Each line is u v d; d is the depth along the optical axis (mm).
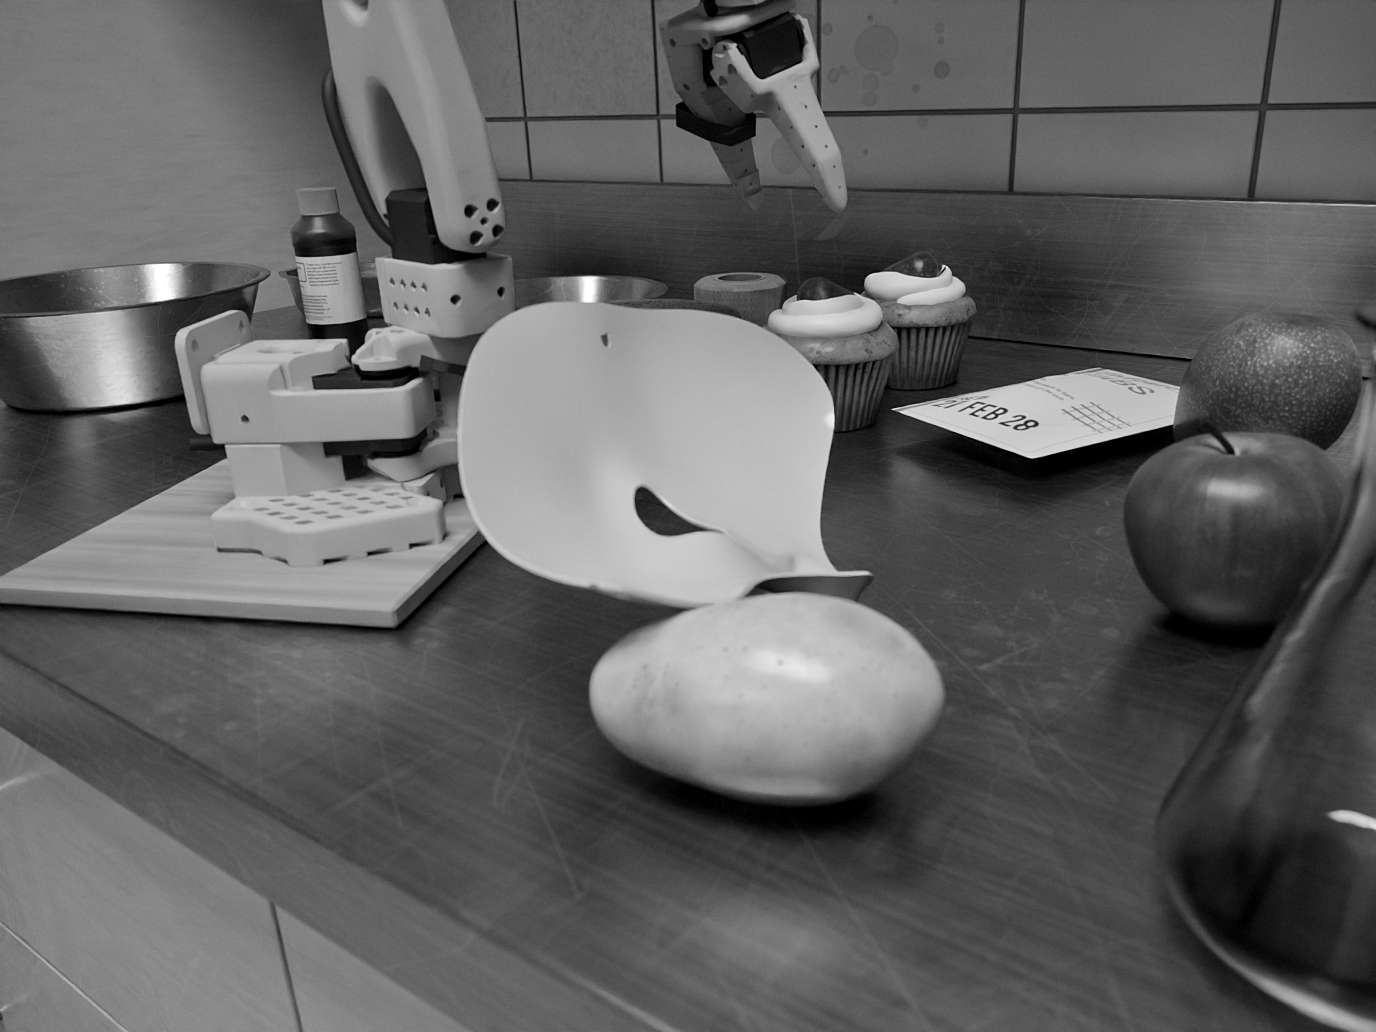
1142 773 294
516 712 333
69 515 508
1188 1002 221
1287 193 660
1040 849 267
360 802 293
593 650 369
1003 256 757
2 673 384
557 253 998
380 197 447
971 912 247
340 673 360
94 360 655
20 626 400
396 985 340
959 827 275
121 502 522
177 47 939
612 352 399
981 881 257
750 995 227
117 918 477
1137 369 692
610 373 397
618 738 283
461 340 450
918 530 457
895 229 798
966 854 266
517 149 1008
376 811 290
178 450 597
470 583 423
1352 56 620
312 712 337
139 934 467
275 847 298
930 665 276
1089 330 739
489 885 261
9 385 668
